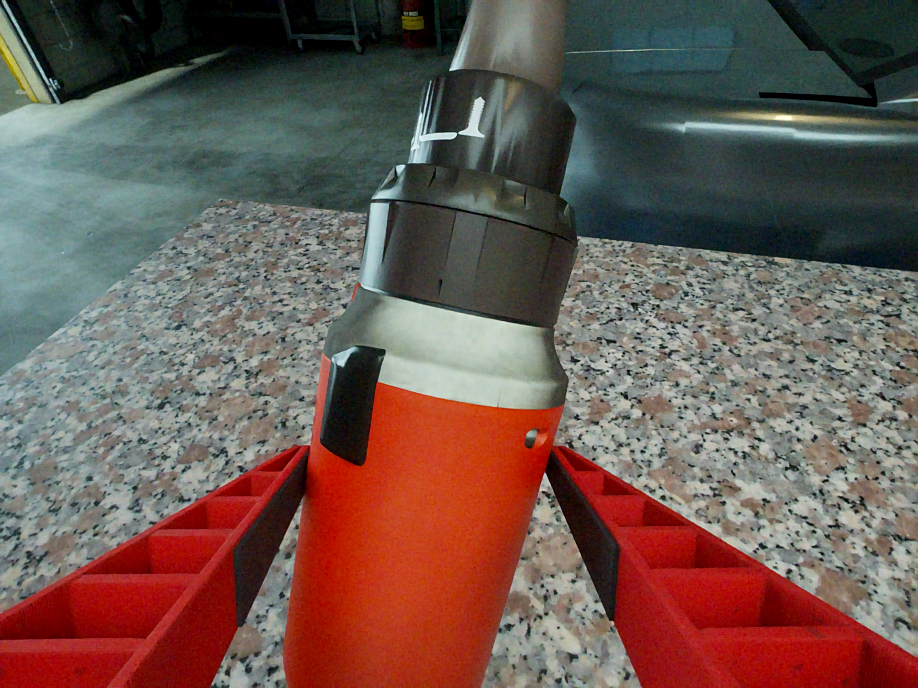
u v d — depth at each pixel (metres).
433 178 0.122
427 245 0.120
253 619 0.462
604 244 0.857
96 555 0.512
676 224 0.976
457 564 0.120
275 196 2.966
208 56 5.157
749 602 0.085
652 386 0.633
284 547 0.508
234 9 5.251
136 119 3.976
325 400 0.125
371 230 0.132
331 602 0.124
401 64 4.654
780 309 0.721
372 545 0.119
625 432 0.586
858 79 0.890
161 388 0.671
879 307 0.714
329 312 0.765
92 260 2.575
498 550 0.126
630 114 0.937
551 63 0.131
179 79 4.657
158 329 0.756
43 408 0.656
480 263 0.119
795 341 0.676
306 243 0.904
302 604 0.131
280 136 3.596
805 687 0.071
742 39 1.047
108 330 0.760
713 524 0.504
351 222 0.947
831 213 0.891
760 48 1.010
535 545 0.498
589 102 0.972
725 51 1.015
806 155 0.861
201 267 0.866
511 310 0.123
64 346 0.739
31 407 0.658
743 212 0.930
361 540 0.119
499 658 0.430
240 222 0.967
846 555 0.477
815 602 0.077
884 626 0.433
